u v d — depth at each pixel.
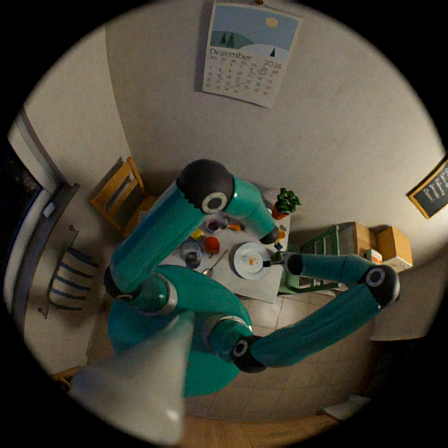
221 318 0.468
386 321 1.158
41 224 0.509
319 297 1.506
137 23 0.246
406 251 0.669
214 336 0.411
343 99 0.390
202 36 0.333
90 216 0.854
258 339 0.334
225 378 0.409
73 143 0.531
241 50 0.360
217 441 0.411
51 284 0.564
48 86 0.211
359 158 0.561
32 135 0.300
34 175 0.407
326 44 0.236
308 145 0.636
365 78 0.267
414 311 0.777
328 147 0.599
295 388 1.010
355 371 1.047
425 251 0.728
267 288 0.782
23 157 0.300
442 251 0.559
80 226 0.780
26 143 0.288
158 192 1.431
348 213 0.882
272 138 0.678
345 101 0.392
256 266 0.822
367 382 0.904
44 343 0.393
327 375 1.068
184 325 0.220
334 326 0.214
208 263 0.803
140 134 0.867
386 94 0.260
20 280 0.348
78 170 0.639
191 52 0.402
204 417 0.781
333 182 0.747
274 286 0.791
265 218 0.362
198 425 0.600
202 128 0.742
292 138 0.640
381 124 0.374
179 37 0.339
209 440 0.414
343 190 0.758
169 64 0.458
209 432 0.524
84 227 0.819
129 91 0.595
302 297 1.491
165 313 0.470
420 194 0.459
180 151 0.924
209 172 0.228
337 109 0.437
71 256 0.656
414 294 0.891
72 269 0.673
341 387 0.951
